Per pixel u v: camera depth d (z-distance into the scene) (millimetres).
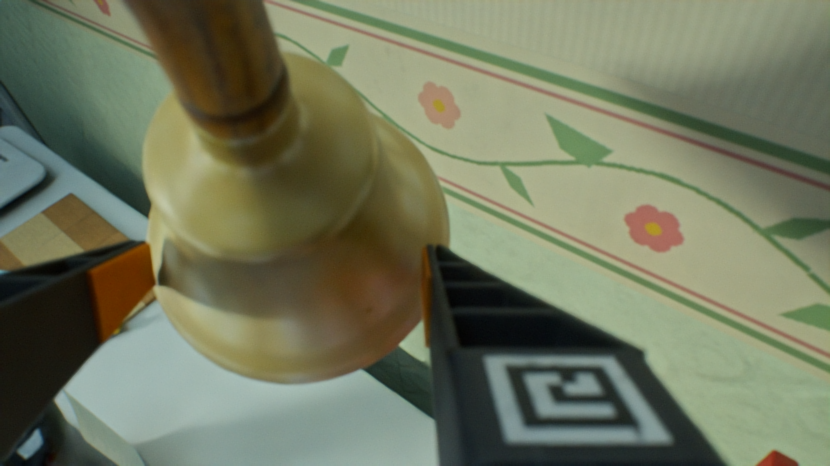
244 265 100
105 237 563
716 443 283
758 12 148
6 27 610
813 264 185
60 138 801
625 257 239
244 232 95
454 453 61
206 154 92
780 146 167
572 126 211
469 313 88
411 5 223
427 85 247
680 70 171
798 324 204
